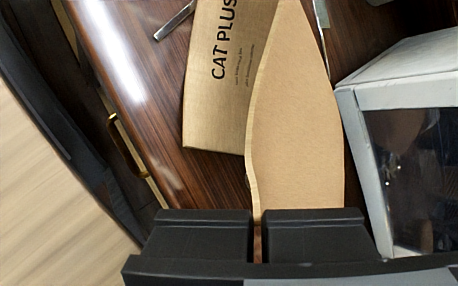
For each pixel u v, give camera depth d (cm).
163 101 22.3
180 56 22.9
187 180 23.8
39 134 16.5
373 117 33.6
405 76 23.8
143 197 104.9
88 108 92.6
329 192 23.2
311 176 21.4
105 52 19.6
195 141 21.4
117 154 98.9
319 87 20.5
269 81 16.0
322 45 31.8
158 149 22.3
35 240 16.4
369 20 37.8
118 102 20.5
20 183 15.9
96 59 19.4
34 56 81.7
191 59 22.9
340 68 34.2
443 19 40.0
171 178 23.0
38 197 16.5
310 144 20.8
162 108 22.3
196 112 22.2
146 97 21.6
